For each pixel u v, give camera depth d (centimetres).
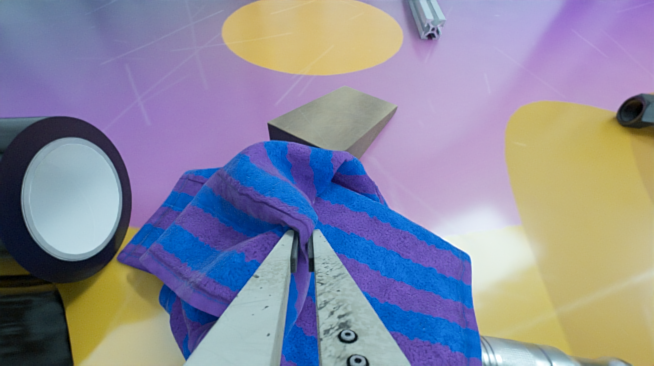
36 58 30.9
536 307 16.1
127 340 14.4
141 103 26.6
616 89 31.2
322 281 7.1
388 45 35.8
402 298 14.7
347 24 39.4
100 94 27.2
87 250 14.9
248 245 12.4
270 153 16.8
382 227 16.6
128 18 38.1
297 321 14.3
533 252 18.3
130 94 27.4
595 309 16.2
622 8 47.3
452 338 12.5
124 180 18.2
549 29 40.8
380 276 15.4
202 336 12.2
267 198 13.1
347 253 15.9
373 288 15.0
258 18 39.6
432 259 16.1
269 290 6.6
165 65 31.0
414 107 27.7
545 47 37.1
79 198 17.3
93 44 33.3
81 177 17.0
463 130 25.8
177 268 14.6
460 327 13.1
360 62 32.9
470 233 19.0
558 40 38.5
